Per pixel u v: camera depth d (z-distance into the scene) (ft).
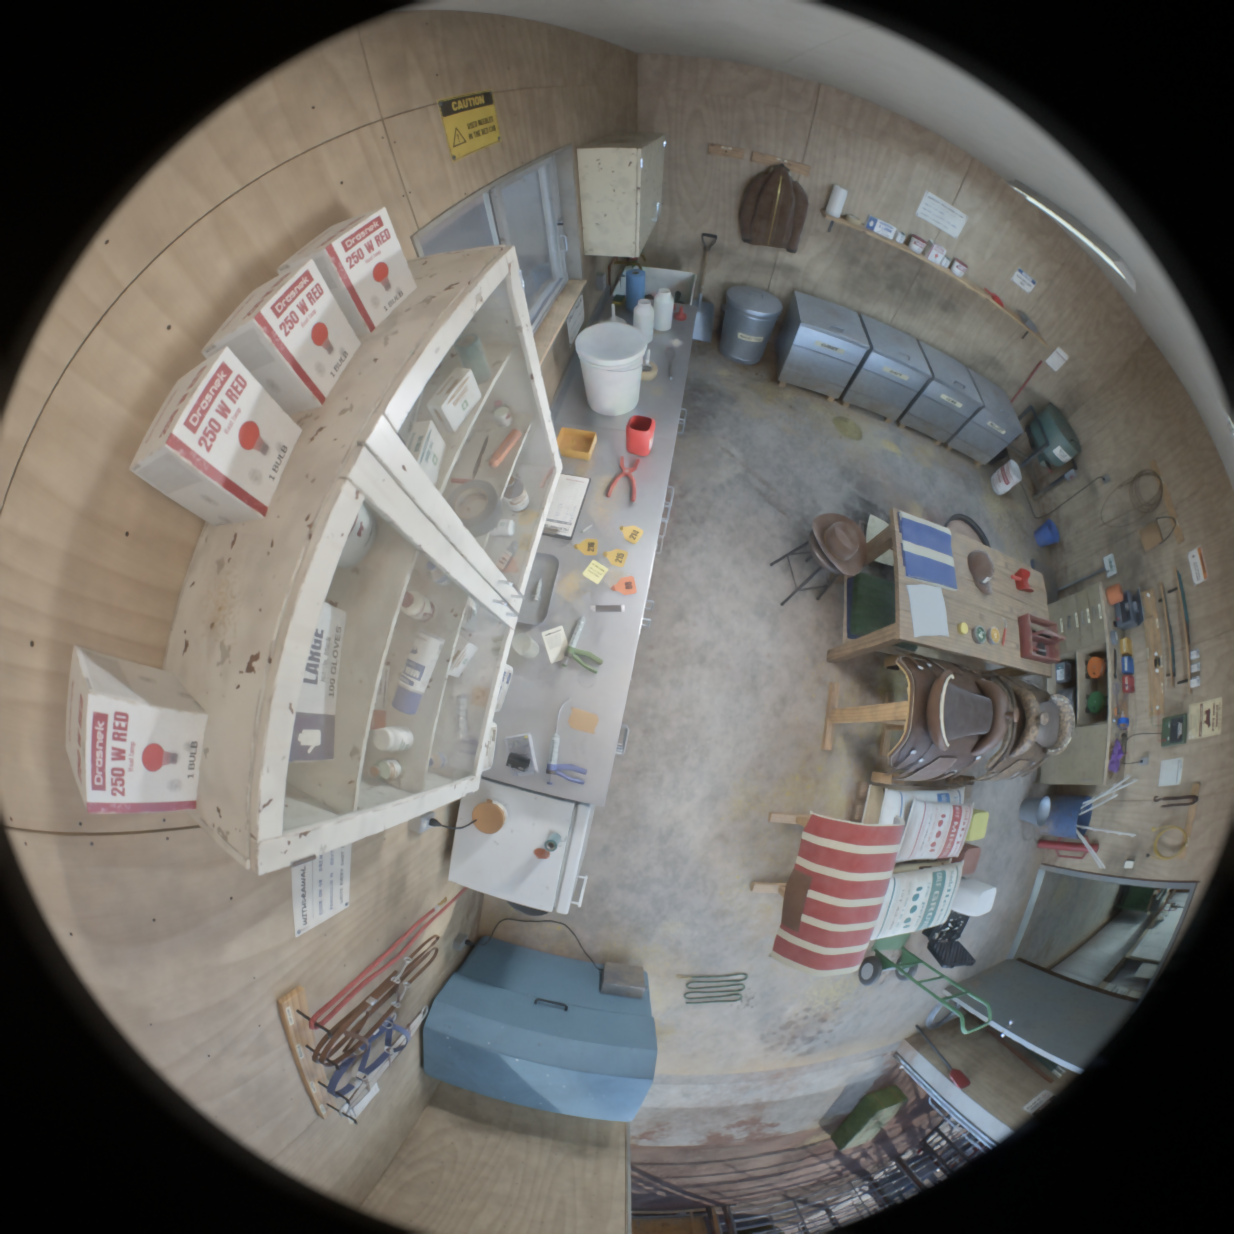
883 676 7.674
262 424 0.957
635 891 6.675
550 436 3.245
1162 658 3.021
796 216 5.563
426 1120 2.263
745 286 8.326
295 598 1.005
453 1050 3.160
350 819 1.360
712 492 8.820
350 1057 1.326
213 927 0.905
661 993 5.965
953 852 5.101
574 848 4.499
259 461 0.993
